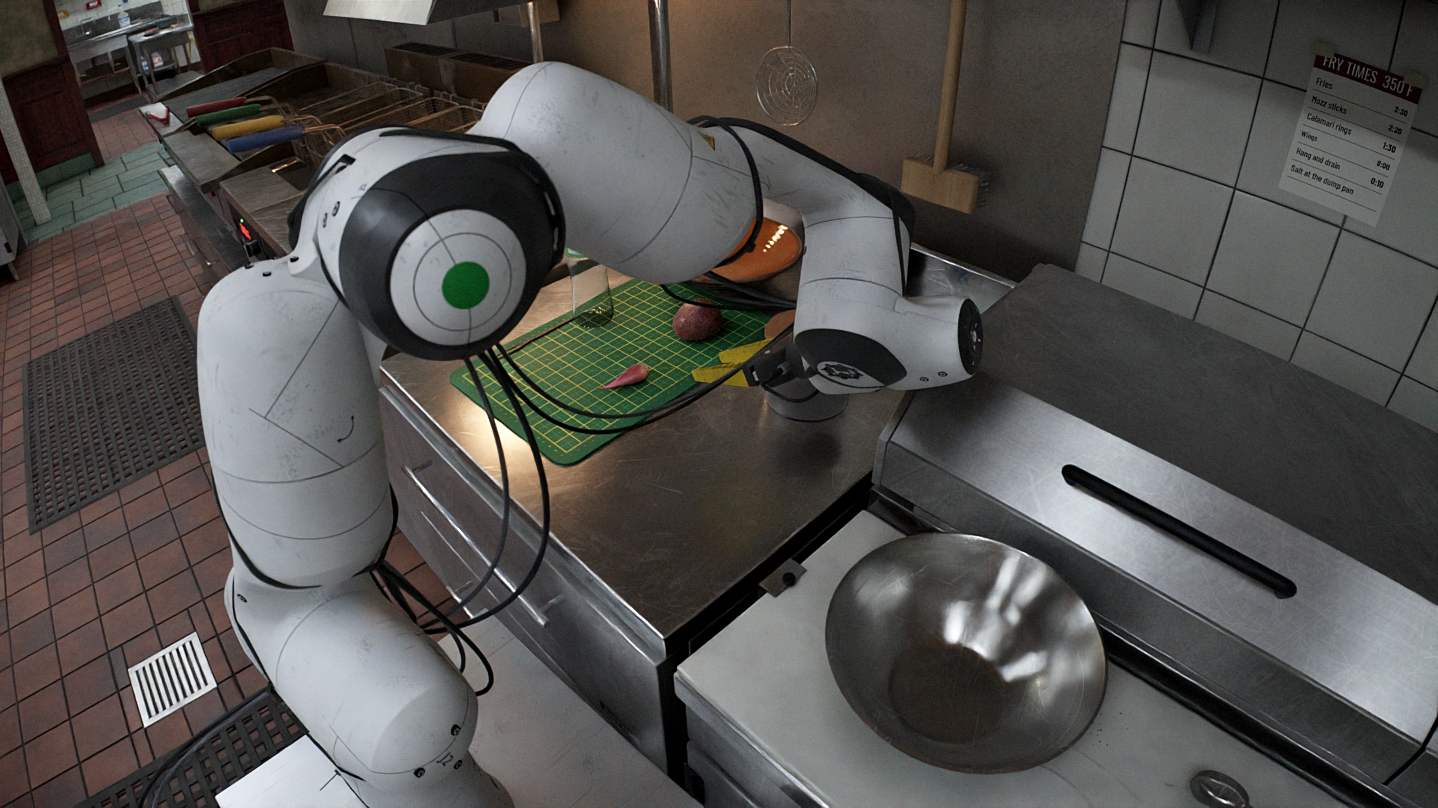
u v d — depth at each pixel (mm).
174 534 2096
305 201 426
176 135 2565
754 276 1274
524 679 864
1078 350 760
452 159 351
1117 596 614
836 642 605
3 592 1875
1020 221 1124
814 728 617
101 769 1433
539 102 402
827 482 890
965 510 724
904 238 638
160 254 3951
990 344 779
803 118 1374
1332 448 596
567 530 851
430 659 475
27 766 1412
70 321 3356
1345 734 458
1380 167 674
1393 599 455
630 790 743
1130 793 525
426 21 1018
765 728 621
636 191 433
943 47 1093
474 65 1798
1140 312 817
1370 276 735
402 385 1107
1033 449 686
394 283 331
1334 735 467
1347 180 715
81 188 5402
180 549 2044
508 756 780
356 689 441
